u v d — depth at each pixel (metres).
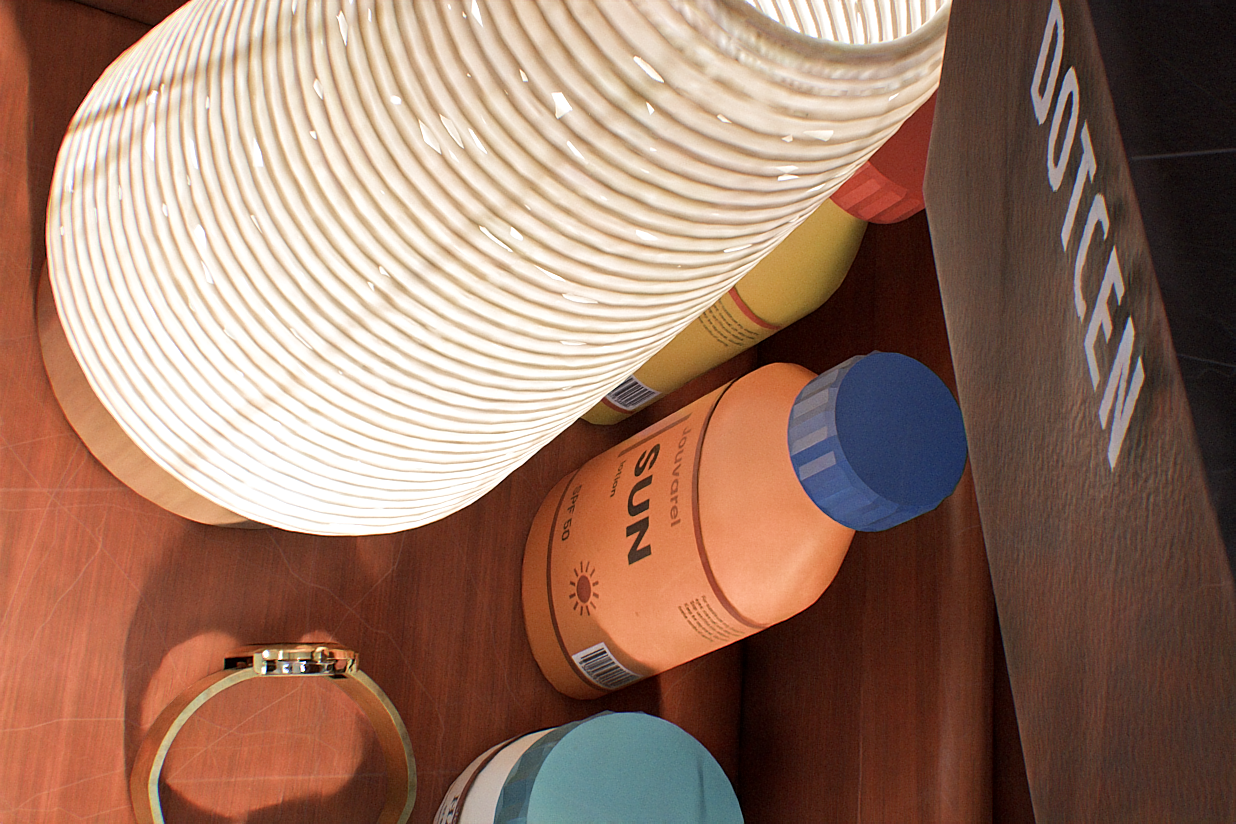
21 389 0.611
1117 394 0.082
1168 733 0.077
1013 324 0.098
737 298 0.613
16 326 0.615
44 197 0.627
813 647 0.664
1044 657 0.093
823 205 0.596
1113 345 0.083
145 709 0.604
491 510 0.663
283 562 0.631
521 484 0.669
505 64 0.447
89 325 0.557
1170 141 0.081
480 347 0.501
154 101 0.535
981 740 0.609
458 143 0.462
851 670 0.647
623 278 0.478
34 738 0.589
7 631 0.593
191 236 0.521
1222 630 0.071
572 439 0.680
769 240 0.484
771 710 0.674
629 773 0.606
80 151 0.562
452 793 0.624
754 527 0.578
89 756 0.594
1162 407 0.077
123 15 0.655
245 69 0.503
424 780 0.633
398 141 0.471
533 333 0.495
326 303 0.504
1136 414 0.080
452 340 0.500
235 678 0.594
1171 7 0.086
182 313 0.532
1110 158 0.083
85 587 0.605
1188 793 0.075
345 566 0.638
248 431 0.544
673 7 0.425
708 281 0.490
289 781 0.616
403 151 0.471
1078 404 0.087
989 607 0.622
